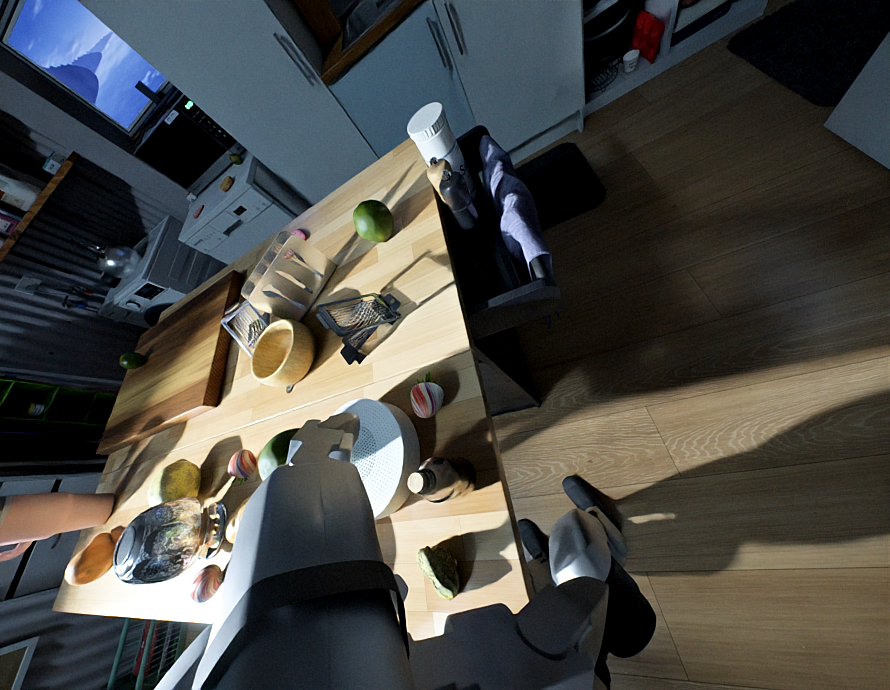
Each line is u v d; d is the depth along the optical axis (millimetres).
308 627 55
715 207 1090
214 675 51
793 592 706
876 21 1038
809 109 1056
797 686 658
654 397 974
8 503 557
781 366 854
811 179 979
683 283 1052
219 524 463
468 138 561
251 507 84
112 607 538
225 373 650
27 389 1382
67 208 1944
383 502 305
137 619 1636
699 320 990
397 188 581
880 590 651
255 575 60
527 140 1565
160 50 1024
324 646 53
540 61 1213
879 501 693
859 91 881
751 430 837
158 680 1586
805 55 1116
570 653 81
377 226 488
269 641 52
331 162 1455
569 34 1149
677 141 1254
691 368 954
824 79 1054
